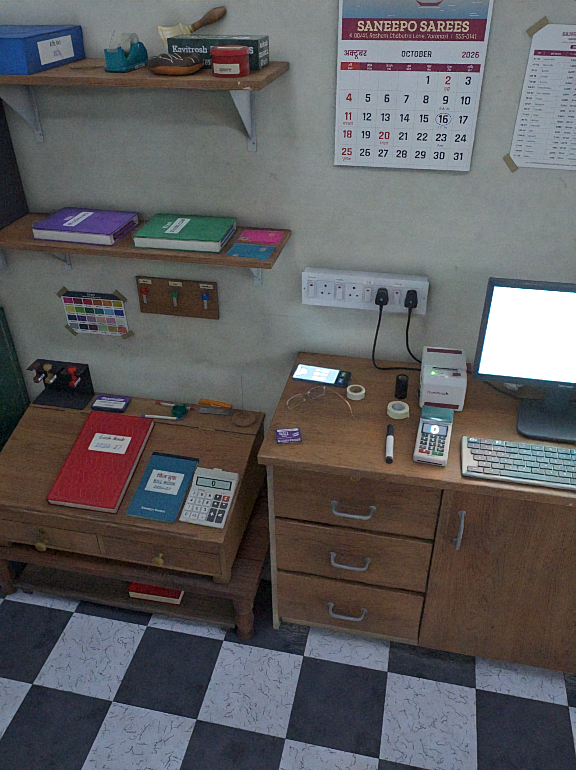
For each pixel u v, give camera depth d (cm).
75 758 168.7
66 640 197.7
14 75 139.4
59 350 216.2
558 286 142.5
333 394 176.0
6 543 196.7
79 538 185.5
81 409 205.4
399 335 185.5
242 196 172.6
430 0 138.6
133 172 175.5
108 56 139.1
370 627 187.0
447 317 179.2
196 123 164.5
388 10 141.2
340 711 178.2
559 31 137.0
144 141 170.1
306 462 152.9
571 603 163.9
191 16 151.0
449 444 155.8
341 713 177.7
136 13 153.2
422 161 156.7
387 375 183.5
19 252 197.9
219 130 164.2
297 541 173.4
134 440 191.6
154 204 179.4
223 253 161.3
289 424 165.0
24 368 224.1
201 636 198.5
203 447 192.0
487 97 147.0
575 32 136.5
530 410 166.4
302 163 164.3
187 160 170.4
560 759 166.9
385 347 188.7
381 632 187.2
